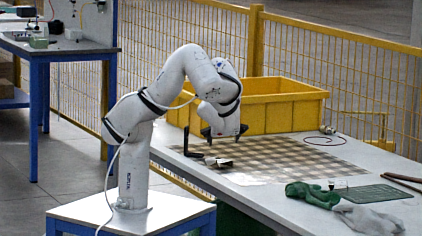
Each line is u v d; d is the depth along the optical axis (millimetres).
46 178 6680
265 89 4923
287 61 11476
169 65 3257
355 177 3919
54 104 8876
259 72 5292
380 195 3688
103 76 7031
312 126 4638
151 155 4356
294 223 3360
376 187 3786
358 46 12752
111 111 3312
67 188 6480
